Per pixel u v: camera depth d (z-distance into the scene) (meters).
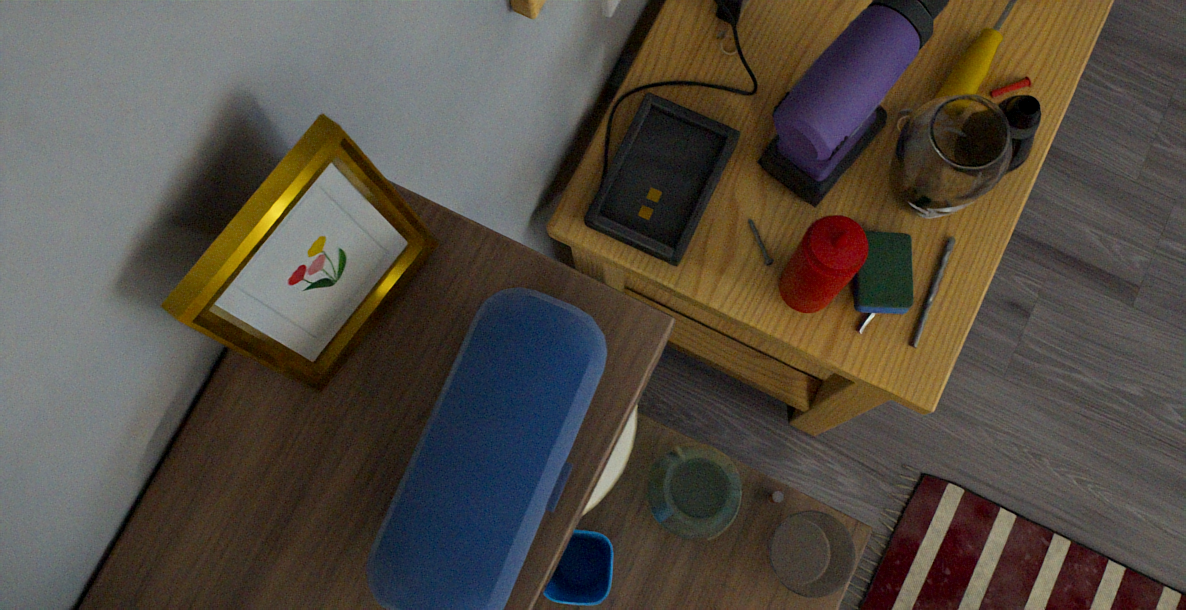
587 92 1.072
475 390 0.481
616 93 1.156
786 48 1.107
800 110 0.861
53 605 0.505
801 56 1.104
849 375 1.042
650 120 1.082
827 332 1.042
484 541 0.467
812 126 0.857
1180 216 1.687
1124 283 1.667
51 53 0.336
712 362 1.466
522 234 1.088
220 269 0.420
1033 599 1.566
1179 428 1.617
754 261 1.059
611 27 1.041
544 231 1.186
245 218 0.426
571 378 0.483
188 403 0.542
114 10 0.355
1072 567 1.574
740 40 1.110
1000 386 1.640
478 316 0.496
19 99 0.332
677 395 1.654
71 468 0.463
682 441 1.064
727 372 1.483
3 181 0.342
